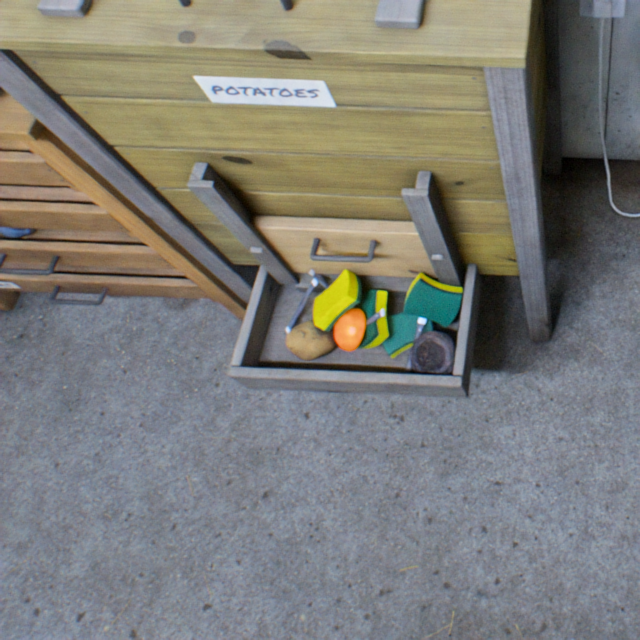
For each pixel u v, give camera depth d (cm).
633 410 152.9
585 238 174.0
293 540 139.6
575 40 146.6
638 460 147.7
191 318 162.8
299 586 135.5
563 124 173.0
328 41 74.3
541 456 147.9
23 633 131.3
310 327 121.6
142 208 110.1
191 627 132.0
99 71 82.3
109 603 133.9
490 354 159.0
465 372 118.9
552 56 142.8
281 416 151.7
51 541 139.1
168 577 136.1
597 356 158.9
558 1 137.1
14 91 84.4
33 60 81.1
